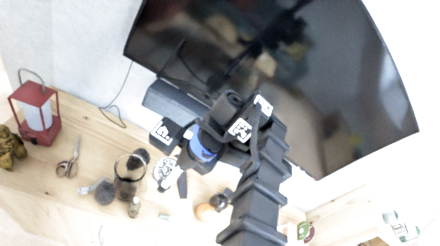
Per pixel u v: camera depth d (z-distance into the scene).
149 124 0.473
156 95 0.336
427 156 0.944
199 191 0.660
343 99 0.547
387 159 0.953
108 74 0.218
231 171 0.862
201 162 0.275
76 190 0.241
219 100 0.195
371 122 0.649
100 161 0.310
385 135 0.715
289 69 0.422
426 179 1.146
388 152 0.905
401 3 0.274
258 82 0.440
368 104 0.573
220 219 0.724
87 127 0.248
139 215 0.434
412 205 1.457
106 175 0.333
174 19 0.177
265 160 0.218
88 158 0.270
